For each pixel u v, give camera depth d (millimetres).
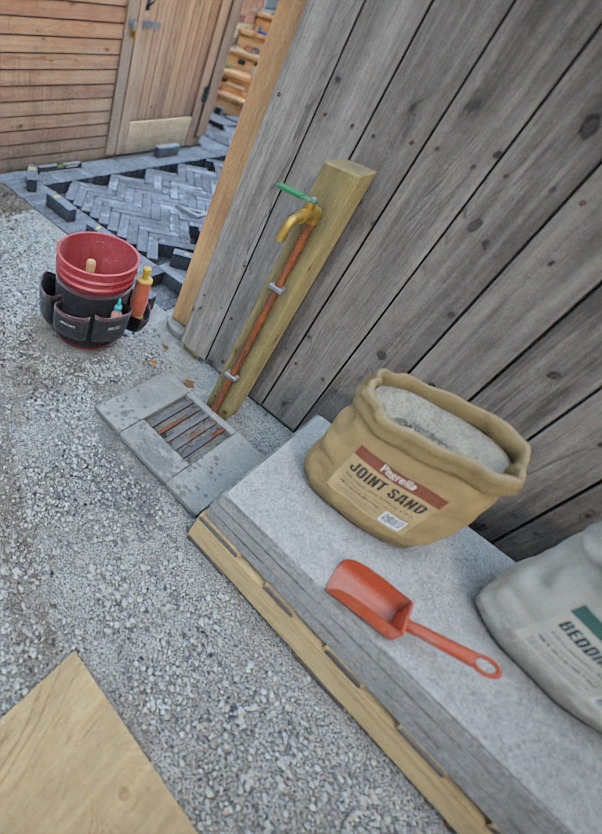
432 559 1032
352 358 1272
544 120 827
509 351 986
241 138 1402
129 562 1176
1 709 921
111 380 1655
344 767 929
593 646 755
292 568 985
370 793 899
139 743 913
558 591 794
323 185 1043
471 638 914
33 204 2611
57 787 842
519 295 940
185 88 3393
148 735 924
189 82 3381
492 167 907
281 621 1056
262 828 847
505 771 763
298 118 1159
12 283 2024
